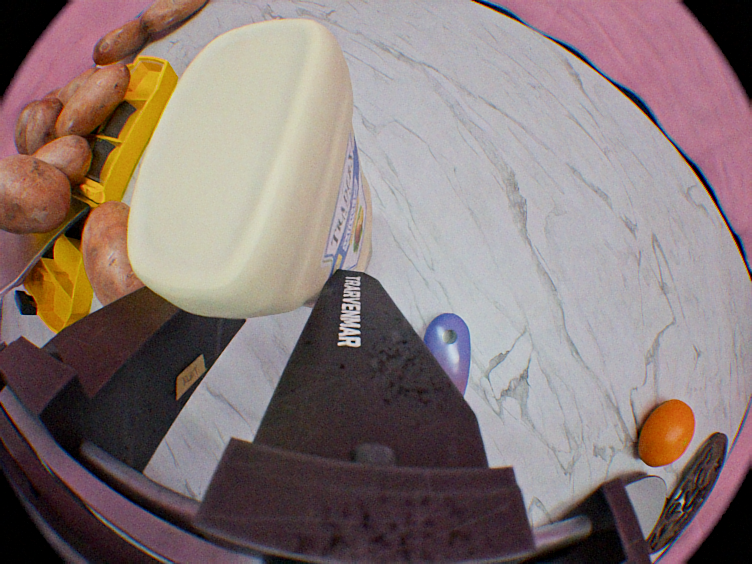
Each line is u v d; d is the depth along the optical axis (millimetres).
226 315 50
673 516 130
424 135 191
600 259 178
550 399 175
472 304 182
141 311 61
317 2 207
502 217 184
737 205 135
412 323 183
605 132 183
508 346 179
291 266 51
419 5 201
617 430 168
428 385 51
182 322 66
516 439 174
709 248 169
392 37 198
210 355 81
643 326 172
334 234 80
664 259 174
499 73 191
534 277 181
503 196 185
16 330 215
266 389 186
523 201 184
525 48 192
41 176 102
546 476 170
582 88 187
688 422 116
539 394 175
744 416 146
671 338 169
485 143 188
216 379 188
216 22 215
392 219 188
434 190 188
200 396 188
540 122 187
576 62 189
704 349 163
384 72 196
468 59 193
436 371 55
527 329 179
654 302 173
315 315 69
